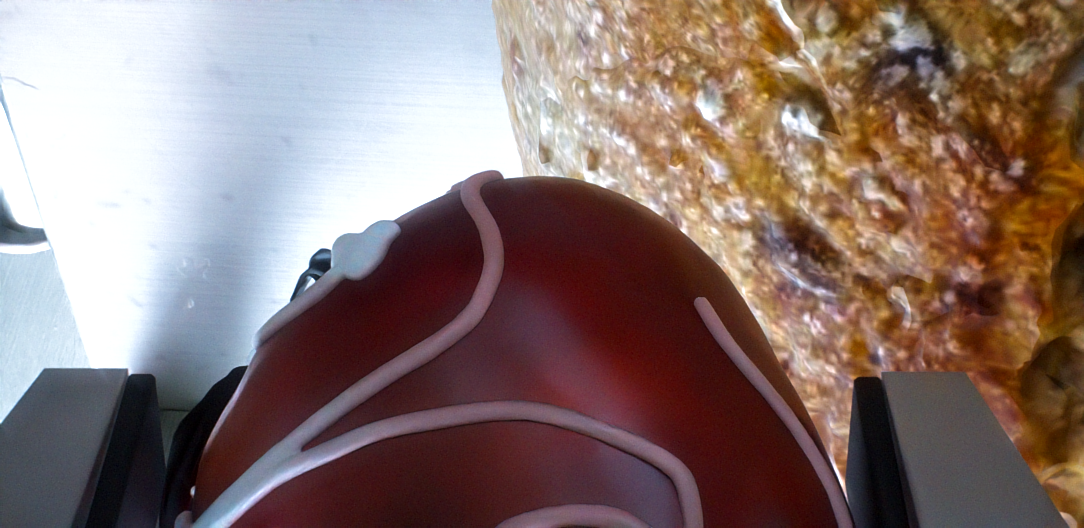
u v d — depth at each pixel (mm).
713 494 146
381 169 364
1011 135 217
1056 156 217
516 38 258
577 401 148
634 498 145
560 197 160
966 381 166
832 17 220
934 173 221
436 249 155
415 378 150
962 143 218
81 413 162
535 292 152
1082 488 238
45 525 149
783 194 232
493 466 147
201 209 377
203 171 369
